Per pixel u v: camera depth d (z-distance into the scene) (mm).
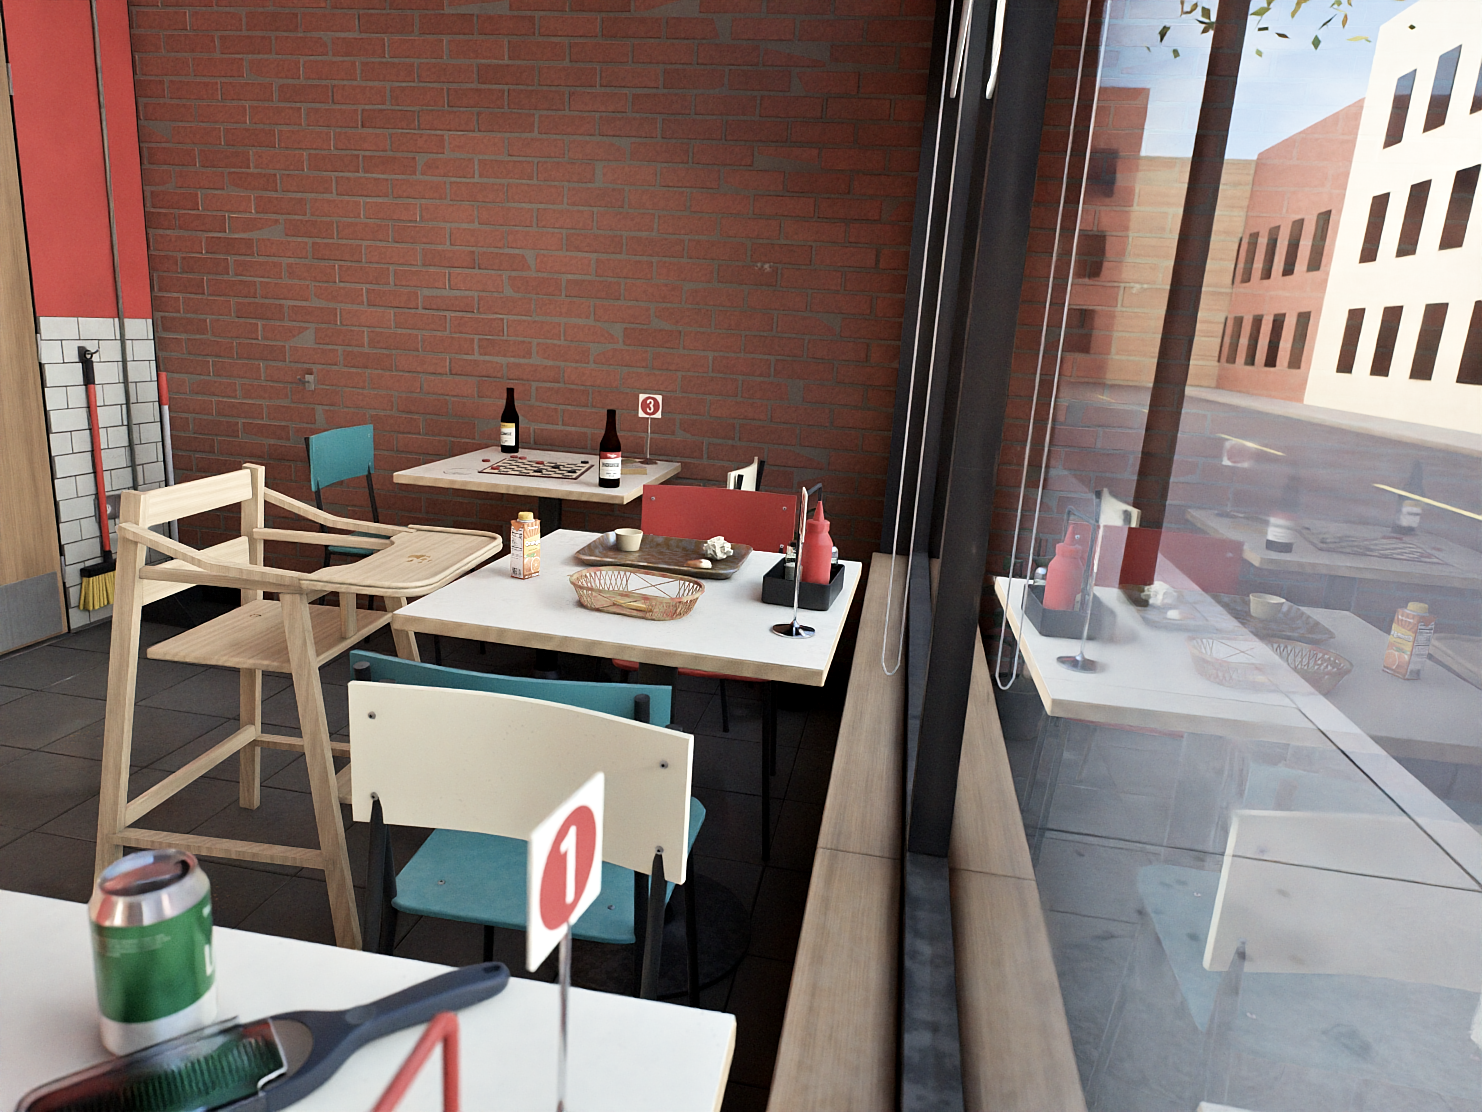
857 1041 890
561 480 2820
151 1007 590
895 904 1108
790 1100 817
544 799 1065
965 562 1080
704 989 1789
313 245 3423
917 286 2703
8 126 2963
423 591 1664
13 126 2982
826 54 2981
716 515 2491
